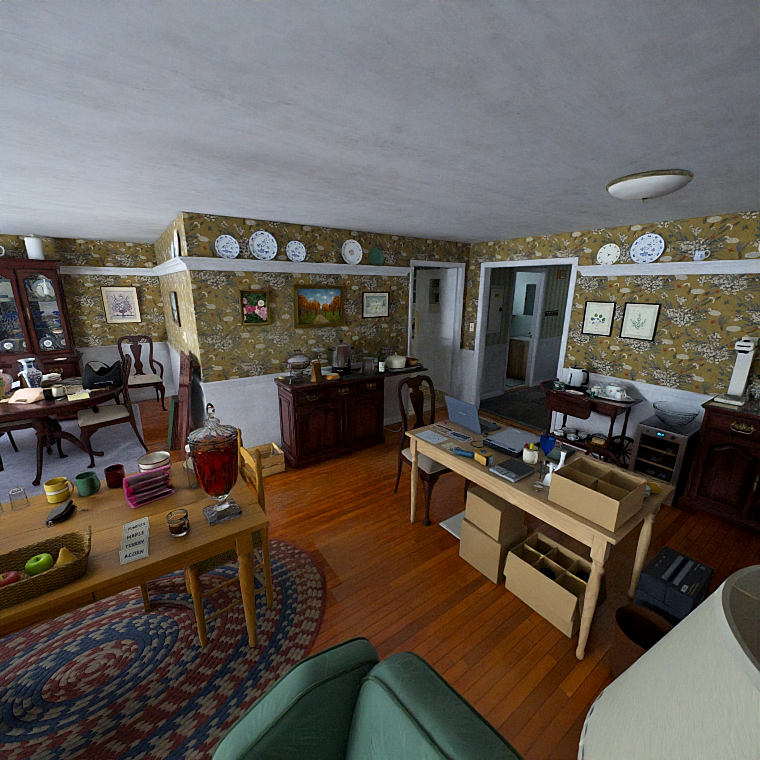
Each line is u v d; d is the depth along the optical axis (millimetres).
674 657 369
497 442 2317
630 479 1728
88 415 3545
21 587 1161
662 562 1824
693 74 987
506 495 1967
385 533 2626
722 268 2848
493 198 2385
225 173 1904
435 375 5527
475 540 2274
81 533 1392
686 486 2900
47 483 1722
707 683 318
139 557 1369
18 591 1160
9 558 1280
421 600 2069
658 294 3238
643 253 3278
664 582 1700
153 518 1605
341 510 2891
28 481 3255
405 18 791
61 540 1367
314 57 929
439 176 1921
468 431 2605
